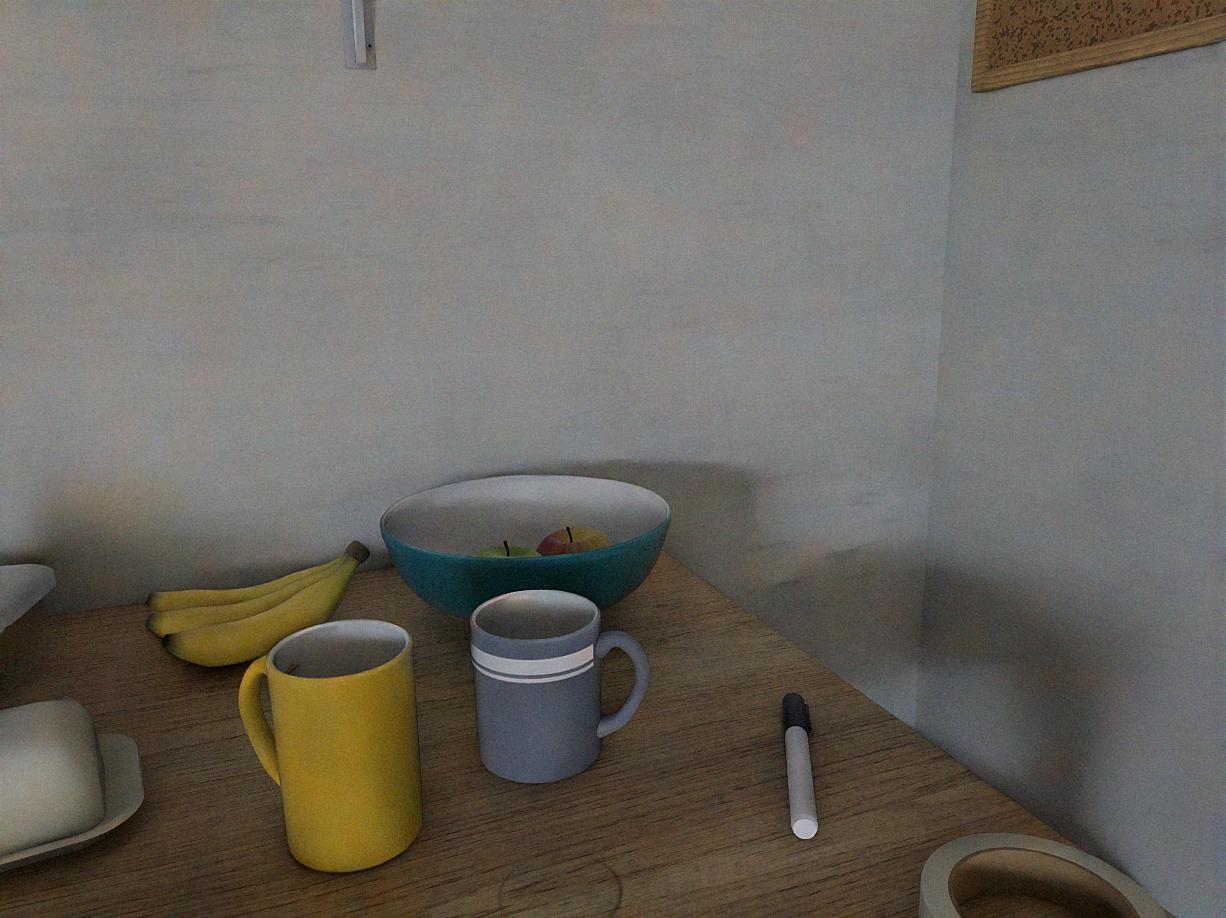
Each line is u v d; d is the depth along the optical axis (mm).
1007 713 1096
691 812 520
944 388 1142
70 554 830
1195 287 827
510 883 465
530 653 526
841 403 1106
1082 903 434
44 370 793
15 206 760
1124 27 856
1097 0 879
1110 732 961
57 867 484
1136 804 940
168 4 770
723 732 605
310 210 844
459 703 650
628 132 939
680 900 451
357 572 916
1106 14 872
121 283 800
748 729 608
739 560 1099
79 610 842
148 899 459
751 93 980
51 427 803
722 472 1065
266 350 855
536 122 903
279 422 873
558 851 489
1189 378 841
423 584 705
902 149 1064
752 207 1009
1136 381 892
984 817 511
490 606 585
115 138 776
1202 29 782
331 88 829
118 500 835
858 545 1161
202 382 841
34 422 798
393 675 465
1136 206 873
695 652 723
